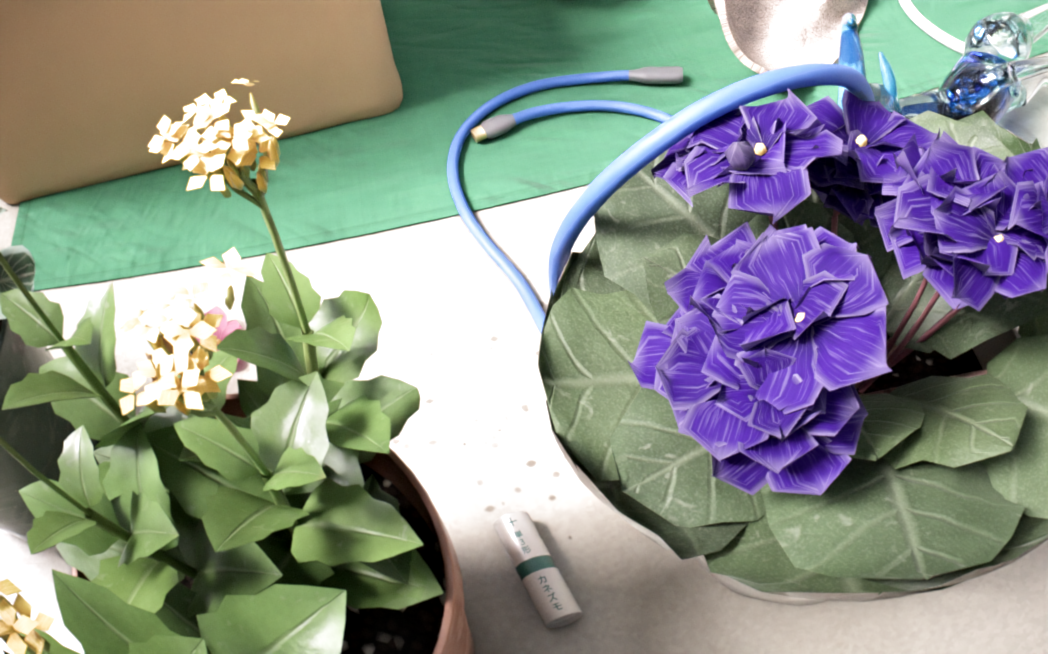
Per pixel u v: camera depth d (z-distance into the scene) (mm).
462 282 383
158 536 128
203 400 125
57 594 106
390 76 465
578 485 300
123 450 155
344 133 462
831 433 158
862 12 542
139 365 117
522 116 464
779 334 172
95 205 405
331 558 153
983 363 249
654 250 228
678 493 173
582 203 220
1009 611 240
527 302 368
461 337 358
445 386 336
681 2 560
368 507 166
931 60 509
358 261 391
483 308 372
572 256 239
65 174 405
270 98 440
